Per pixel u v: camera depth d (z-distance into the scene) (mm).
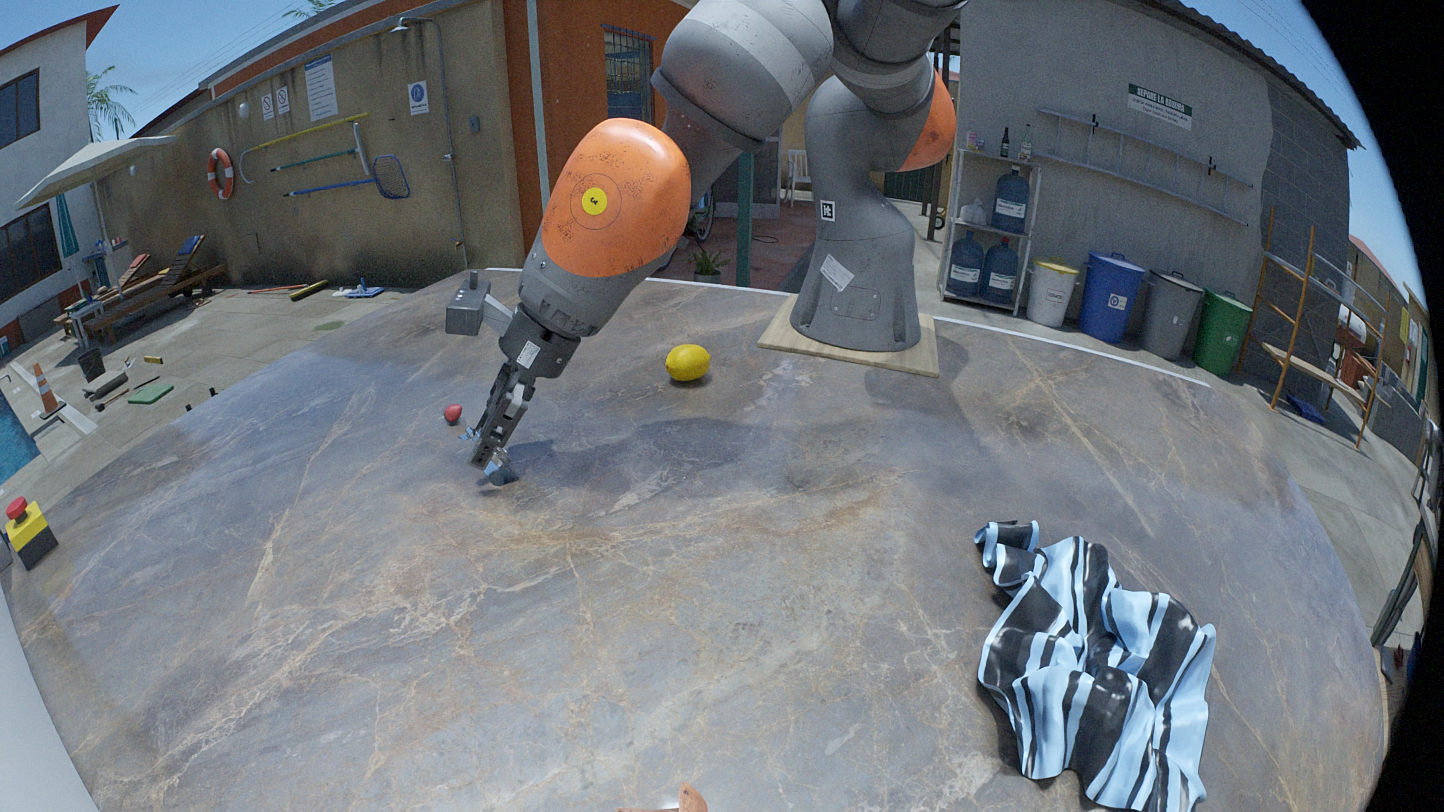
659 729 368
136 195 6080
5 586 443
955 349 908
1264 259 2526
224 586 481
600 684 400
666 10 4600
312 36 3806
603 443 680
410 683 400
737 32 390
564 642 434
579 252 481
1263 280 2606
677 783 333
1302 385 2738
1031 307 3642
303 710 372
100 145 3880
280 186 4704
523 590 483
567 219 473
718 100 434
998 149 3426
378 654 422
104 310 5101
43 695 330
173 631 426
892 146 722
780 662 409
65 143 5842
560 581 491
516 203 3941
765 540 526
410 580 494
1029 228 3615
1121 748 274
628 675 407
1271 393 2767
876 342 864
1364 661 224
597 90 3926
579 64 3620
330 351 1006
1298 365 2327
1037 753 306
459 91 3504
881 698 374
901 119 652
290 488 623
